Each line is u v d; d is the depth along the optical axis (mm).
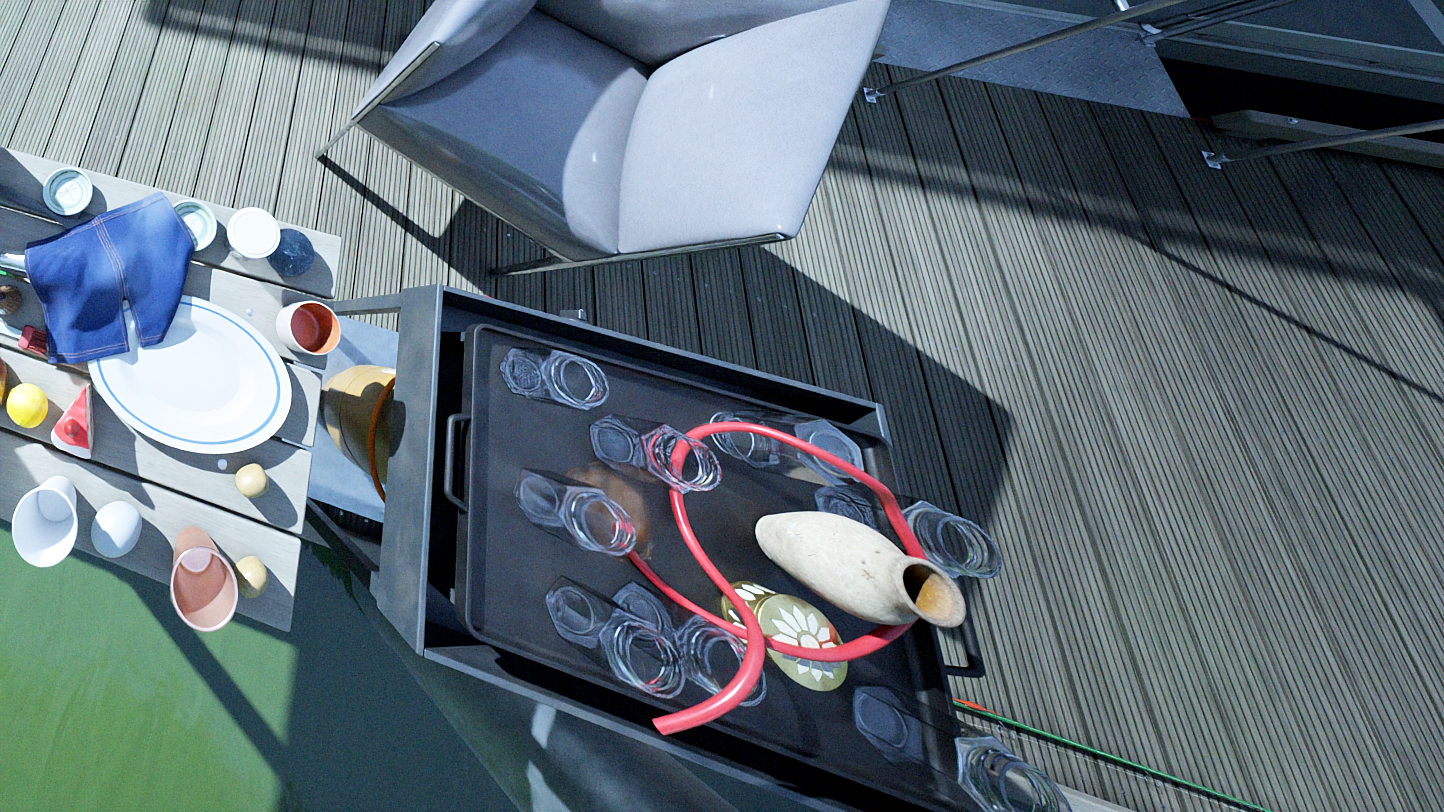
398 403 779
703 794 728
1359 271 1356
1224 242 1402
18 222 874
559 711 894
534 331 814
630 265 1473
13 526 616
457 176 1235
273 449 724
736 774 548
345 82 1753
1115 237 1423
